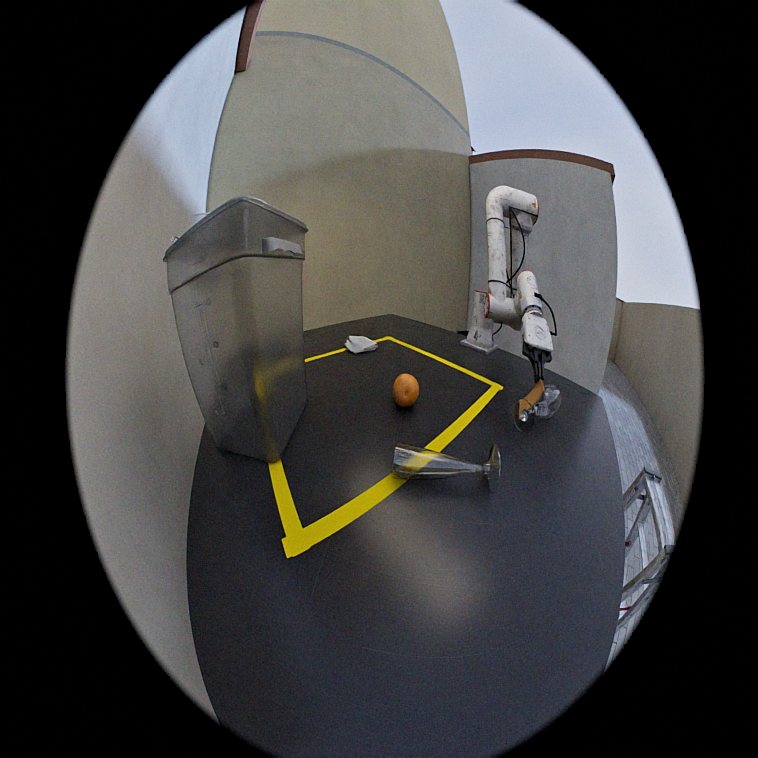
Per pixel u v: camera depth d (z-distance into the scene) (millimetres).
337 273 1490
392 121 1255
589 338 1429
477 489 274
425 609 142
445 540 212
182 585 111
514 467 297
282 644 89
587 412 389
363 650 104
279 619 113
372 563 192
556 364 1922
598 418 351
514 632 87
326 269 1419
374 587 167
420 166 1650
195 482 223
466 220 2425
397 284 1926
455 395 523
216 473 259
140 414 161
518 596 122
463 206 2301
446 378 609
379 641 113
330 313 1552
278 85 526
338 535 221
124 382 109
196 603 69
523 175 1552
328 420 433
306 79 623
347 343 855
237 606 102
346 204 1341
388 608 146
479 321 820
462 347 876
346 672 81
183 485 298
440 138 1671
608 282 1015
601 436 288
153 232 171
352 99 944
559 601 85
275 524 217
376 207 1517
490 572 162
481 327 821
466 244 2560
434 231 2060
